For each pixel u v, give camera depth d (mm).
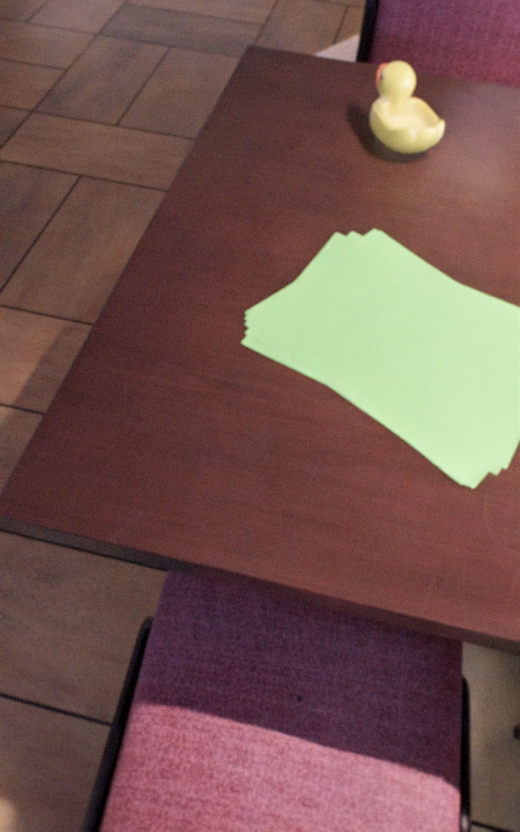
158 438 687
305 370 749
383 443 696
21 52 2673
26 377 1701
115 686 1271
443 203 943
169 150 2317
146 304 800
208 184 945
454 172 988
